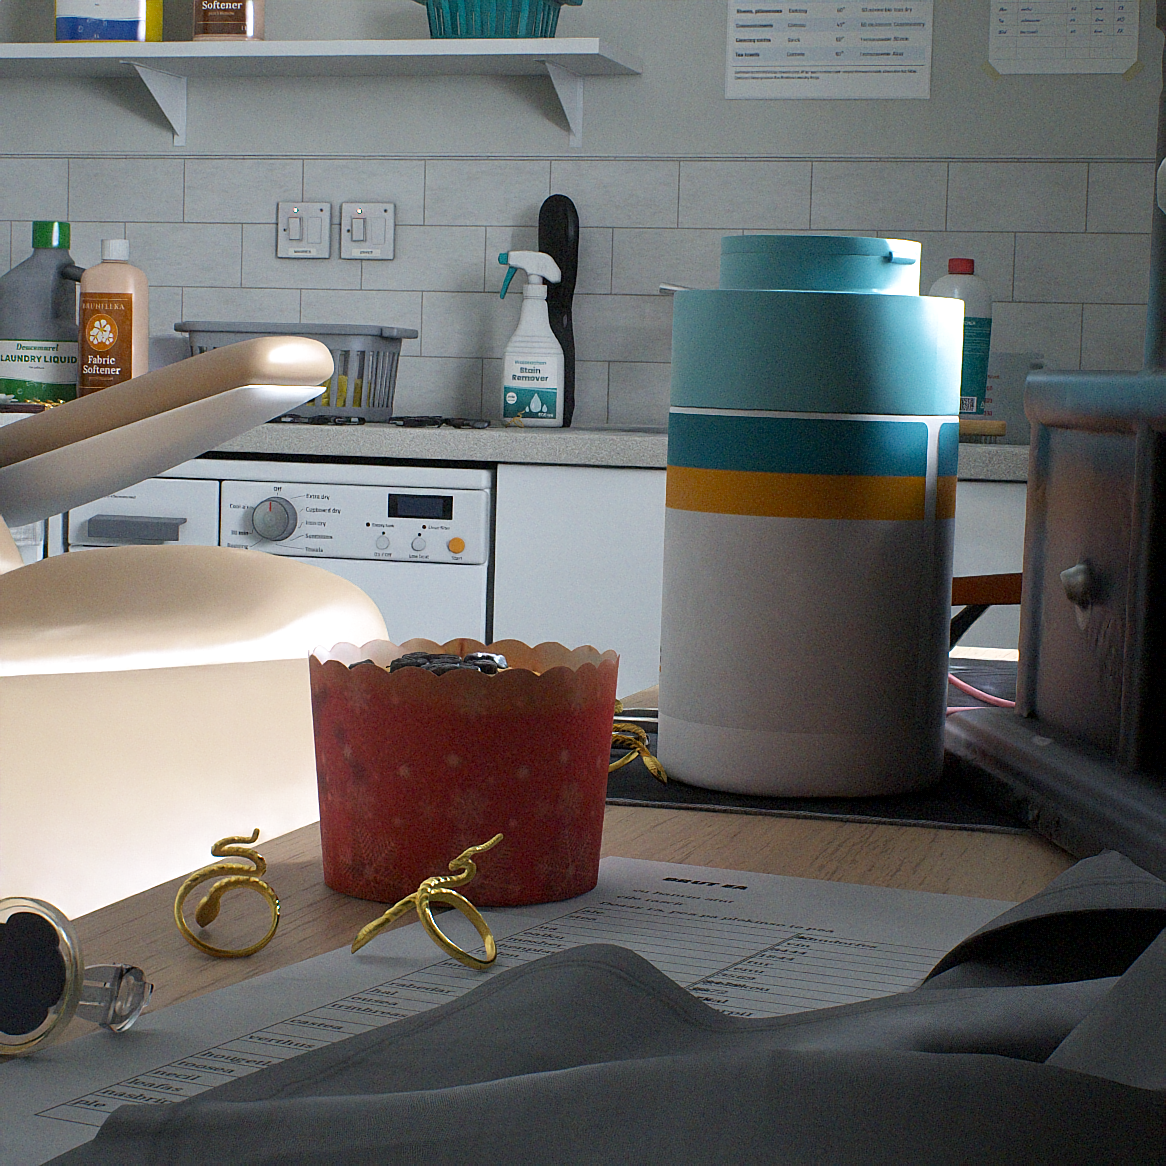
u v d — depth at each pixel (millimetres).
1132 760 636
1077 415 686
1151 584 632
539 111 3981
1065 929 464
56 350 3958
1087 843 608
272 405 2189
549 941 520
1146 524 632
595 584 3379
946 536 716
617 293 3955
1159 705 634
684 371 715
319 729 565
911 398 699
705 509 707
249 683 1711
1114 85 3746
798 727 698
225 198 4118
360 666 549
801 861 618
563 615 3393
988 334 3483
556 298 3859
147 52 3891
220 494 3546
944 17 3806
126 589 2064
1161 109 632
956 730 743
